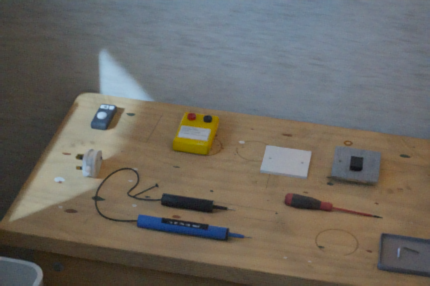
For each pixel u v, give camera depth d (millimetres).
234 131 1913
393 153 1874
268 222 1672
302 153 1848
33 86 2059
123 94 2028
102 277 1661
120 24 1940
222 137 1893
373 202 1735
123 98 2000
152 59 1970
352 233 1657
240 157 1837
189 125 1875
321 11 1844
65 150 1829
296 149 1859
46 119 2099
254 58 1925
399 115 1933
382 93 1914
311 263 1585
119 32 1950
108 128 1901
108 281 1664
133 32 1944
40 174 1759
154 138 1878
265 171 1795
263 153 1852
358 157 1804
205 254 1592
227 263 1575
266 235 1642
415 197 1754
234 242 1622
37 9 1956
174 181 1761
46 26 1974
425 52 1848
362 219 1691
